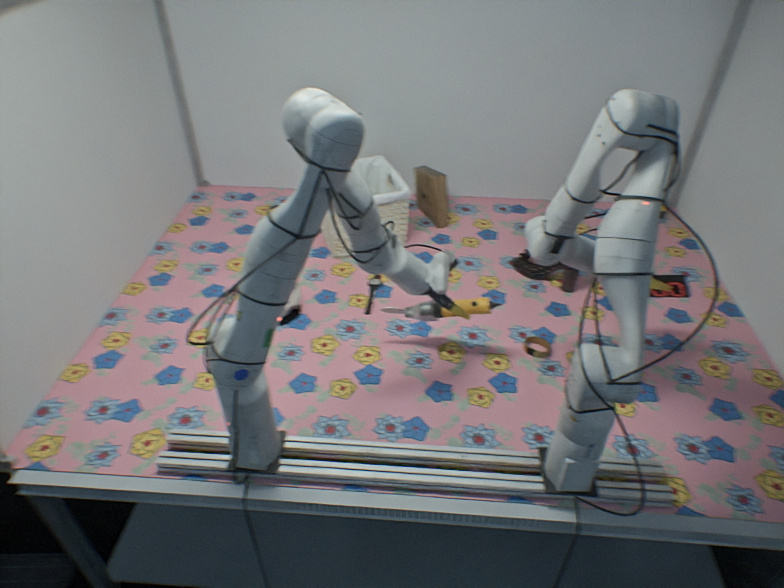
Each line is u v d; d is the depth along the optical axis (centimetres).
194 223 189.9
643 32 168.2
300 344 144.7
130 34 158.5
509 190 203.8
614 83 177.9
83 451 118.9
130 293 160.3
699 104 180.1
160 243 180.3
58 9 128.1
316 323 151.0
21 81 117.7
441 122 189.7
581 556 162.4
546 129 188.7
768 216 146.5
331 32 174.4
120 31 153.4
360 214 92.2
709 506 110.5
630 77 176.5
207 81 186.8
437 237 184.7
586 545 165.0
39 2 122.0
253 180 208.7
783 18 145.1
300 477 113.1
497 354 142.5
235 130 196.9
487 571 158.7
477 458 114.8
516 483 110.4
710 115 179.5
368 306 156.5
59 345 134.3
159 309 154.9
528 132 189.8
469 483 110.3
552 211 108.1
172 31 177.7
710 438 123.1
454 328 150.0
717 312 156.3
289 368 138.0
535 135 190.2
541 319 153.3
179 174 193.7
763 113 151.2
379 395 131.5
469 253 177.7
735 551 186.4
